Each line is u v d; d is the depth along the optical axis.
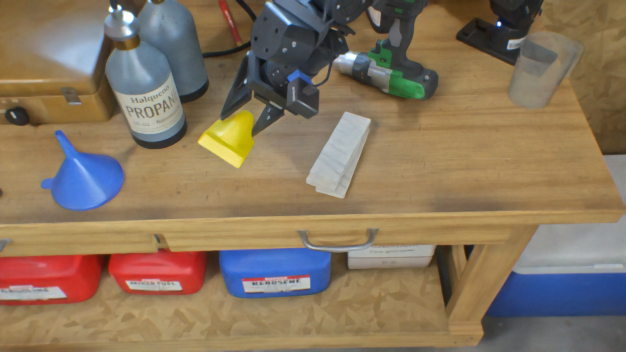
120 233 0.866
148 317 1.462
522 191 0.859
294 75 0.742
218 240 0.972
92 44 0.939
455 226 0.944
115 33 0.765
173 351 1.496
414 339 1.452
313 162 0.905
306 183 0.879
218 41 1.105
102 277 1.538
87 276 1.445
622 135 1.606
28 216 0.852
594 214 0.842
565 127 0.939
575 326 1.648
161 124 0.889
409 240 0.982
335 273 1.526
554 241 1.372
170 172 0.900
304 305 1.470
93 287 1.486
